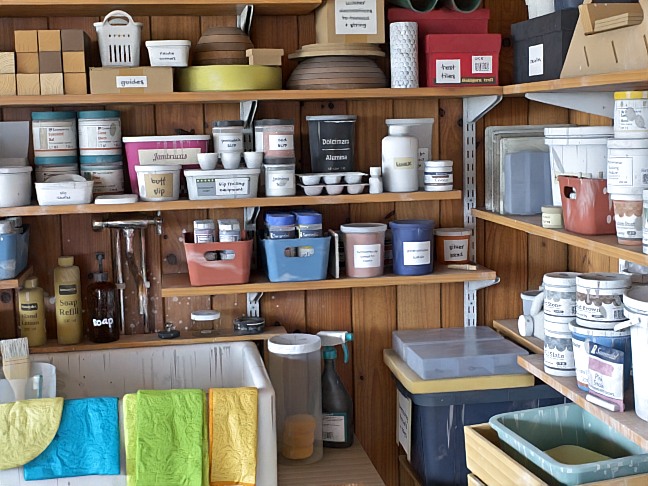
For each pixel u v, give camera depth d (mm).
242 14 2112
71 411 1691
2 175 1938
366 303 2326
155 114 2195
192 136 2094
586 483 1549
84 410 1695
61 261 2115
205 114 2211
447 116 2304
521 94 2107
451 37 2030
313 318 2309
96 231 2134
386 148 2085
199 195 2010
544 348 1881
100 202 1965
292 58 2080
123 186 2125
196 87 1980
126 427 1708
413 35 2025
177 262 2240
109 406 1704
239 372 2159
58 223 2186
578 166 1876
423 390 2004
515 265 2376
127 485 1720
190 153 2101
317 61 2038
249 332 2181
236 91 1969
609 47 1612
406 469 2241
